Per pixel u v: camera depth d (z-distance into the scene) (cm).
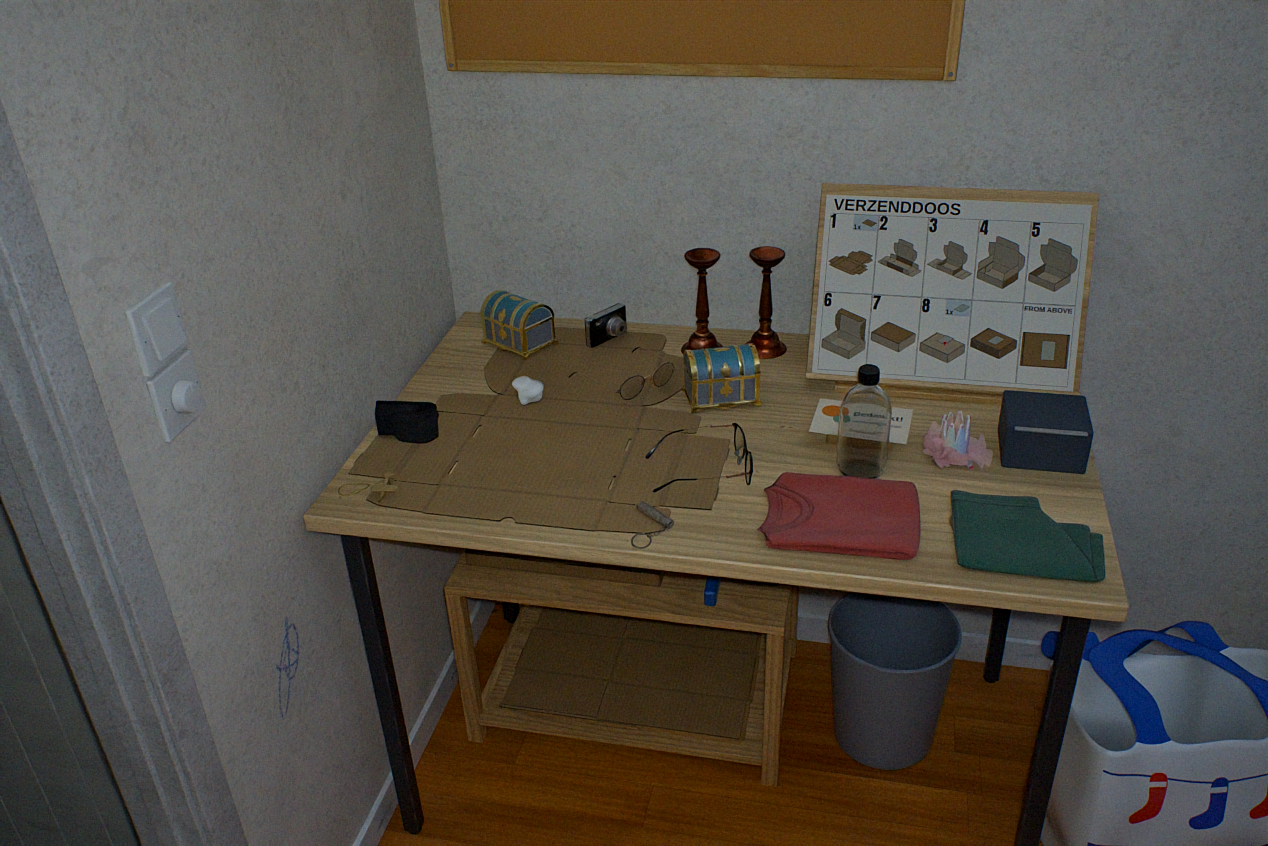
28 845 200.7
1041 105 178.8
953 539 154.2
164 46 128.0
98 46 117.5
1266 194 178.5
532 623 244.3
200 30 134.3
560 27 188.0
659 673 226.8
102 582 126.6
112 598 127.7
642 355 202.8
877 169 189.8
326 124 166.0
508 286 217.3
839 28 178.4
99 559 124.7
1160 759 172.4
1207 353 194.0
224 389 145.6
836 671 210.5
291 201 158.0
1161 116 175.8
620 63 188.5
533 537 158.1
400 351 198.7
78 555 125.1
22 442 116.3
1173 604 222.2
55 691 174.9
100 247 120.3
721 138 192.9
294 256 160.1
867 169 190.2
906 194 185.7
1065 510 159.0
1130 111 176.4
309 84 160.2
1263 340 190.8
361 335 183.1
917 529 154.0
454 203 210.5
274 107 151.7
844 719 214.1
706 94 189.5
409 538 162.3
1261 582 215.3
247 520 153.8
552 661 230.8
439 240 212.0
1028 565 146.7
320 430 172.1
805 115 187.7
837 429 173.7
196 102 134.7
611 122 195.6
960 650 238.3
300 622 171.1
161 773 143.6
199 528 142.8
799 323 207.9
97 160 118.8
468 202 209.8
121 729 138.8
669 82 189.8
